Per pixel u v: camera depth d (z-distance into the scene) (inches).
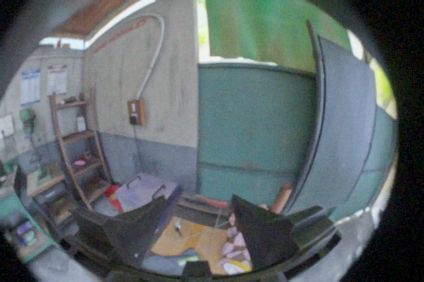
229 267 8.17
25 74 14.05
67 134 44.45
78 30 30.79
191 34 23.94
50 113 33.53
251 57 24.40
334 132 13.72
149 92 32.92
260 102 24.84
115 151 47.85
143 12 25.71
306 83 18.43
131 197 27.58
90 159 52.81
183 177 36.58
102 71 39.18
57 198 34.06
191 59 26.04
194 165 33.79
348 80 8.33
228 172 32.72
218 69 26.41
